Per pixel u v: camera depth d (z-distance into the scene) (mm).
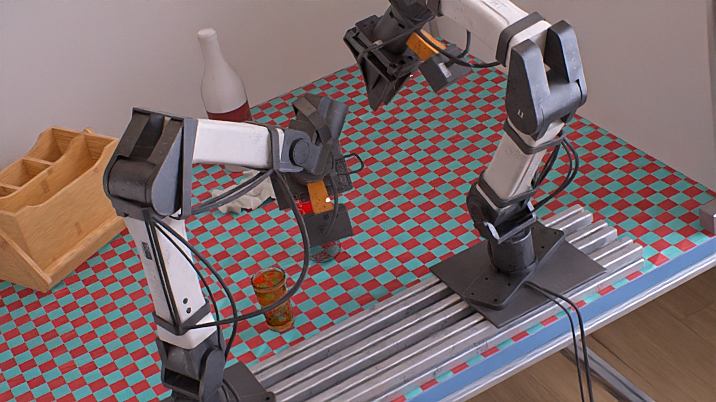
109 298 2159
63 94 2446
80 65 2440
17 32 2355
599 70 2237
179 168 1564
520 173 1758
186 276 1641
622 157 2218
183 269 1634
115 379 1967
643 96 2146
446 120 2450
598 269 1886
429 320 1872
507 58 1632
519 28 1615
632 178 2156
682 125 2078
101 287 2193
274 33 2614
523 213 1896
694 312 3087
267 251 2186
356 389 1773
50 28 2382
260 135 1700
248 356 1950
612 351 3026
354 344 1898
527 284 1880
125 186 1561
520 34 1611
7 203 2219
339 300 2026
